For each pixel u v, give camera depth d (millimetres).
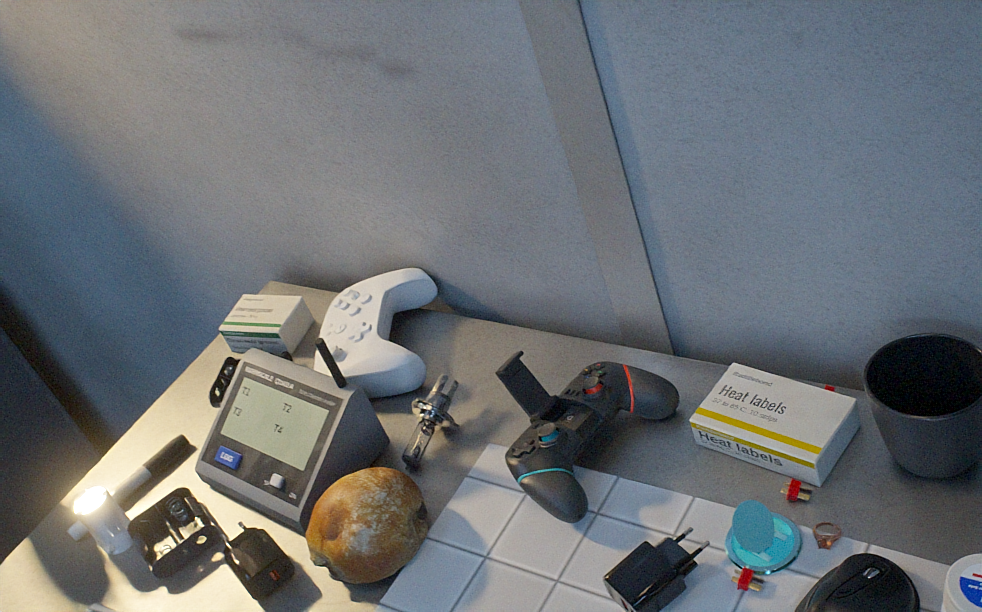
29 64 1321
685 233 954
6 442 1854
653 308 1037
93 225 1521
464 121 1001
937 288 857
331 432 1002
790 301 945
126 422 1977
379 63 1008
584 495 913
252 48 1087
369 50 1003
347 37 1006
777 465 898
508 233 1076
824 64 776
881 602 758
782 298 947
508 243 1087
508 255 1099
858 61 761
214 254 1404
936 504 842
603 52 867
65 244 1607
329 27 1010
